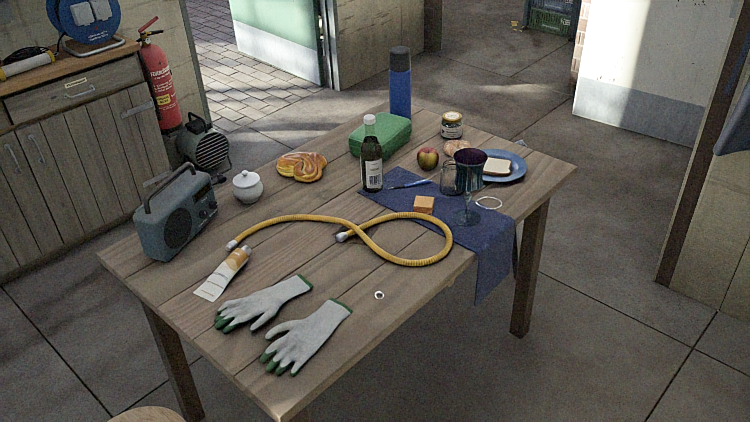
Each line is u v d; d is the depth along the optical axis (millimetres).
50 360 2309
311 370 1298
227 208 1785
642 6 3133
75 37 2461
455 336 2326
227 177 3287
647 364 2188
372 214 1734
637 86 3350
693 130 3273
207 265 1585
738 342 2253
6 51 2522
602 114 3559
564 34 4696
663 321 2349
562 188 3086
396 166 1926
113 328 2428
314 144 2065
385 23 4160
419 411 2066
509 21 5033
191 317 1436
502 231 1651
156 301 1485
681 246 2364
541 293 2494
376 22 4090
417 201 1728
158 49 2867
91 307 2528
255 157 3444
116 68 2601
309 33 3962
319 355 1330
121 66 2614
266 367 1292
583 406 2058
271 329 1361
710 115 2064
